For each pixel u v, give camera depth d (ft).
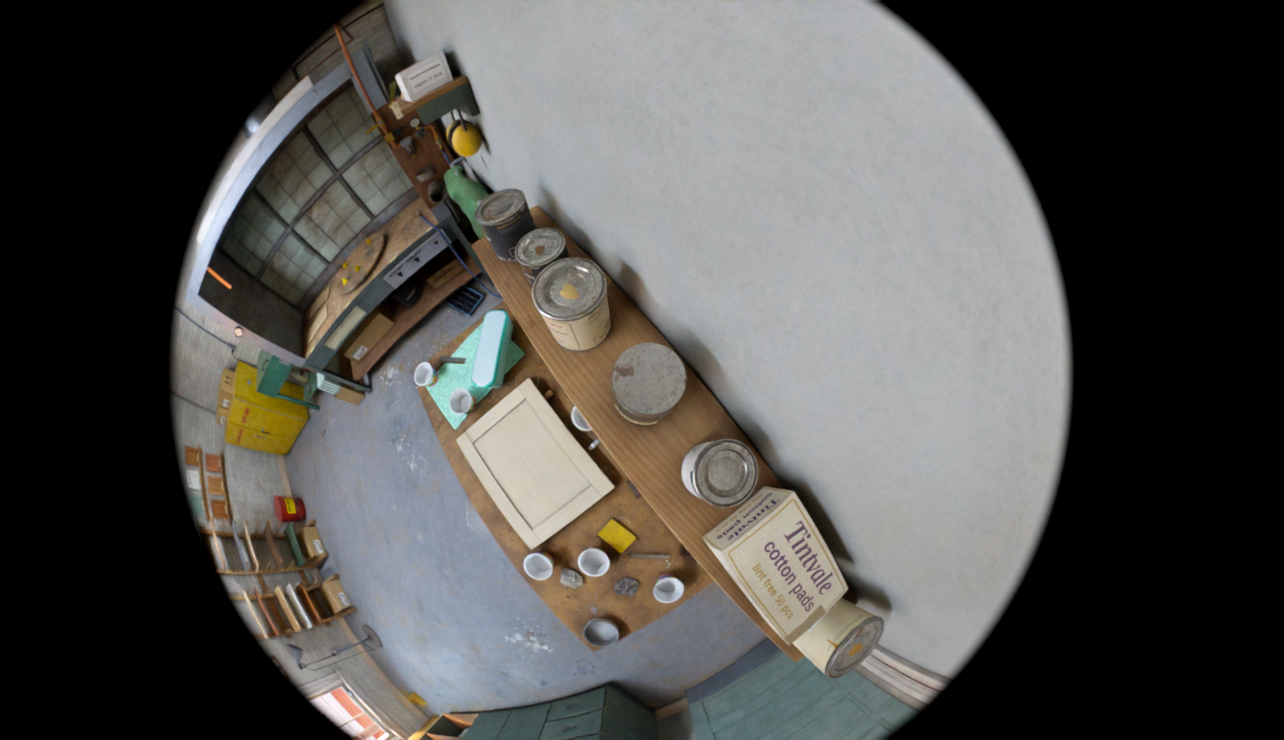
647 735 2.167
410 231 4.224
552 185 1.192
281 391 4.527
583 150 0.760
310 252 3.164
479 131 1.448
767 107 0.254
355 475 5.222
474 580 4.594
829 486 0.739
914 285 0.239
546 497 2.578
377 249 3.972
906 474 0.389
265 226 1.539
